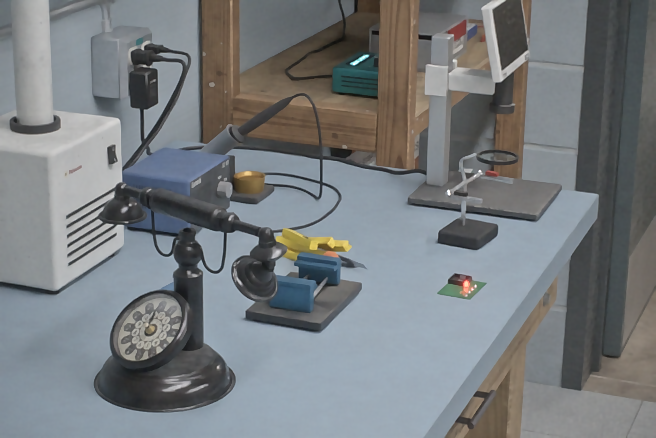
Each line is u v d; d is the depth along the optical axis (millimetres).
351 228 2443
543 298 2552
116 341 1875
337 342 2022
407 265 2292
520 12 2545
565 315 3848
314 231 2427
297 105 2917
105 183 2236
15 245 2149
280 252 1779
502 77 2426
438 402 1858
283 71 3161
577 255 3782
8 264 2163
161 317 1867
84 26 2549
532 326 2504
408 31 2791
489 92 2507
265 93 2991
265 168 2735
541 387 3905
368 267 2282
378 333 2052
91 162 2189
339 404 1849
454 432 2114
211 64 2957
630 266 4023
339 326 2072
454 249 2359
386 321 2091
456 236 2363
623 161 3900
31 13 2119
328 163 2769
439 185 2597
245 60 3183
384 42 2815
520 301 2167
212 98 2978
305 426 1793
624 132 3876
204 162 2438
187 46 2920
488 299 2170
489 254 2341
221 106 2977
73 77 2538
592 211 2588
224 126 2987
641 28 3781
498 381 2324
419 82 3091
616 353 4064
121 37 2568
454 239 2366
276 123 2945
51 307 2119
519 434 2706
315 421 1806
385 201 2572
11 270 2164
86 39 2561
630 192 3918
